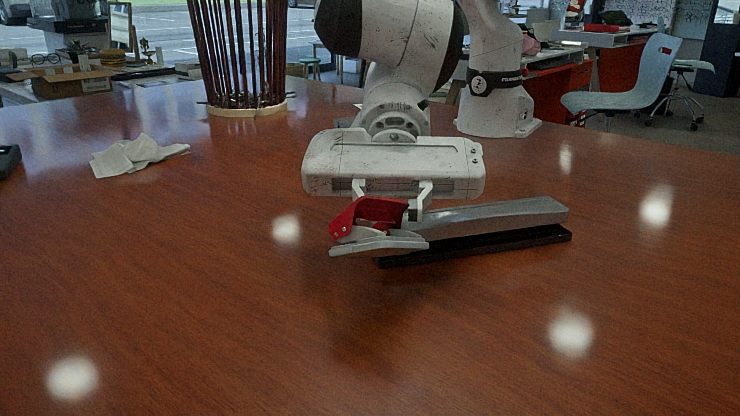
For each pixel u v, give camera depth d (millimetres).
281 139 1154
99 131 1207
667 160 1033
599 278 623
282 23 1322
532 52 3128
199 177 932
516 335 523
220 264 649
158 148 1047
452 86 3166
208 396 444
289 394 447
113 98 1537
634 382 462
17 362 482
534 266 649
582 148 1104
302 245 697
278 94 1467
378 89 660
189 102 1493
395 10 617
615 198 852
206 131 1212
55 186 889
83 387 453
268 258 664
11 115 1342
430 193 568
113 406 434
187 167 981
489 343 511
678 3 6123
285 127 1248
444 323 540
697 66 4482
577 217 783
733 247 698
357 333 524
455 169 576
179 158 1030
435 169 577
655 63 3035
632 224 762
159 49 2696
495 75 1131
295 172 959
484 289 600
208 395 446
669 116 4995
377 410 431
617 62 5399
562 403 439
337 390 452
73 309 560
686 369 478
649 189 889
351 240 506
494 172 964
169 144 1116
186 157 1035
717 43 5740
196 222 761
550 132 1218
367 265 649
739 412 431
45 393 447
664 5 6349
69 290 594
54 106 1438
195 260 658
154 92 1620
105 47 4373
